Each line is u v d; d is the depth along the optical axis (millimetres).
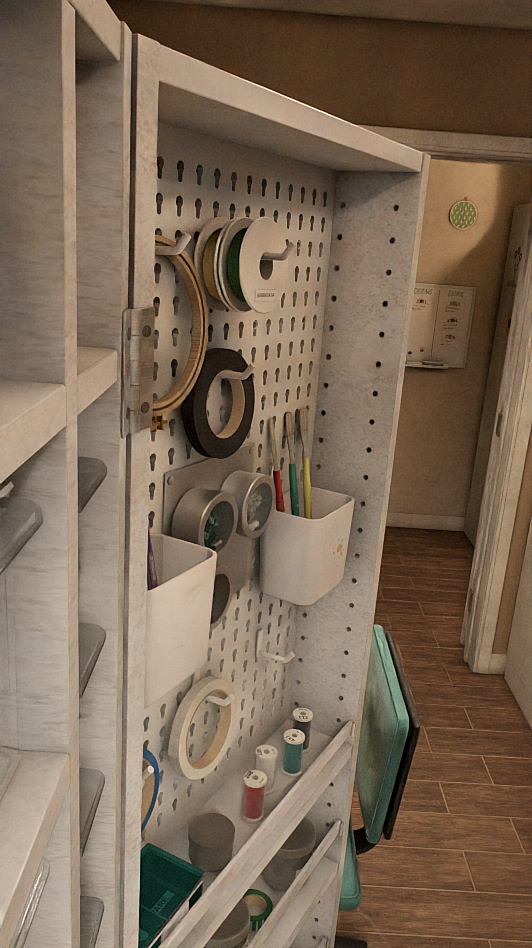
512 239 4316
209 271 604
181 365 625
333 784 980
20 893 285
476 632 3220
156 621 541
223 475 716
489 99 2601
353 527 876
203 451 644
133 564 466
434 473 4813
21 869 287
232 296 609
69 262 295
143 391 437
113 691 465
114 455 421
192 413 620
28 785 330
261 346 732
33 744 352
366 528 868
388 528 4869
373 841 1501
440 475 4817
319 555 780
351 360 831
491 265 4437
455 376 4630
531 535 3014
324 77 2582
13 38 266
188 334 625
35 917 383
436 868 2193
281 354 770
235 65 2573
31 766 342
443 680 3168
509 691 3122
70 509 323
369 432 839
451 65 2570
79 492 428
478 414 4699
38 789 328
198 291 594
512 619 3184
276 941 880
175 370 621
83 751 478
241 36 2547
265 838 762
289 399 805
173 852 760
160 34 2546
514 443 2948
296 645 955
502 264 4435
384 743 1472
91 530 434
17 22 265
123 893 538
